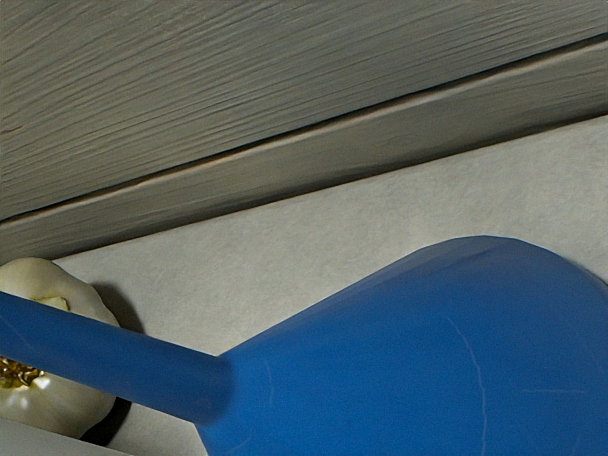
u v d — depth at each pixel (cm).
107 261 41.0
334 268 34.1
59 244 42.7
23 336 23.5
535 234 29.9
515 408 26.0
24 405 37.6
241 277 36.5
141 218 39.6
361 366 26.1
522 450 25.9
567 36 27.1
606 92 29.0
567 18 26.5
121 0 28.1
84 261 41.8
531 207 30.1
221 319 36.7
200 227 38.2
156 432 37.7
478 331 26.7
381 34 28.0
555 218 29.6
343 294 28.3
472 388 26.1
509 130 31.3
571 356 26.5
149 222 39.8
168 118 33.1
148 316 39.0
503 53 28.1
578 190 29.4
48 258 44.1
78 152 35.8
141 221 39.8
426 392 26.0
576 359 26.4
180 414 25.7
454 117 31.0
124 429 38.7
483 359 26.3
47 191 38.6
